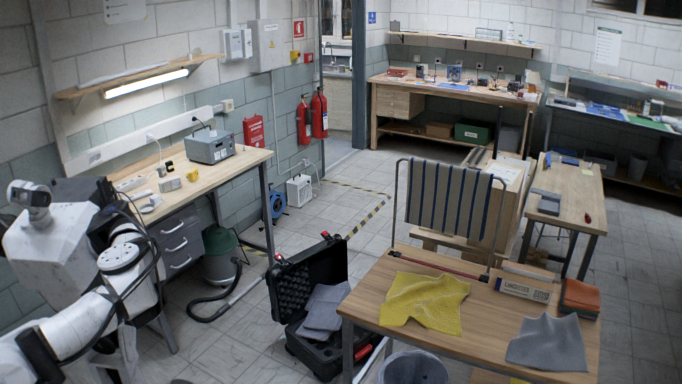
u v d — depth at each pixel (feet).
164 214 6.280
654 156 13.012
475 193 4.643
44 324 1.571
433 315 4.352
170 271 6.743
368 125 16.889
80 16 5.738
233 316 8.217
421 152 16.665
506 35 14.390
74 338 1.620
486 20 14.534
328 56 18.672
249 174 10.992
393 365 5.796
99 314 1.731
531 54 14.185
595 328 3.951
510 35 13.878
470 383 5.269
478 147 9.853
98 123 6.681
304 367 7.039
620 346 6.858
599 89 13.168
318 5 11.863
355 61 15.390
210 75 8.927
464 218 4.854
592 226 5.636
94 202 3.019
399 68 17.142
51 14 5.249
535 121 15.175
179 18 7.695
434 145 17.430
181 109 8.432
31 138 5.510
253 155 8.318
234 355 7.243
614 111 12.489
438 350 3.999
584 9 12.407
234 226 10.895
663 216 11.539
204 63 8.670
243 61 9.753
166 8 7.325
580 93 13.784
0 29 4.644
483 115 16.201
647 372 6.144
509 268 4.692
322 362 6.483
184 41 8.000
